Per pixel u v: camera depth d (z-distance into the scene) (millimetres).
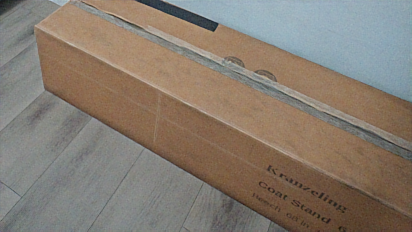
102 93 975
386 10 841
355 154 756
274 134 776
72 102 1085
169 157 973
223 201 920
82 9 1041
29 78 1165
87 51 915
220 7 1077
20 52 1248
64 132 1029
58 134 1022
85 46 927
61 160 965
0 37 1294
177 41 973
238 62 932
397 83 918
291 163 749
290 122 804
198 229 864
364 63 936
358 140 784
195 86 860
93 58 911
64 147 994
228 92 856
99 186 921
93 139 1020
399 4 820
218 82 876
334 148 763
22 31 1327
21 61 1217
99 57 903
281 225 878
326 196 751
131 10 1056
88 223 853
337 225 779
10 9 1415
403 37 852
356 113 840
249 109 824
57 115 1069
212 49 960
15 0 1460
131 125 989
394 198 690
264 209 880
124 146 1012
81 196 899
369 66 933
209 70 903
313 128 797
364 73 950
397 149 775
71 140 1012
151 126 944
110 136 1032
